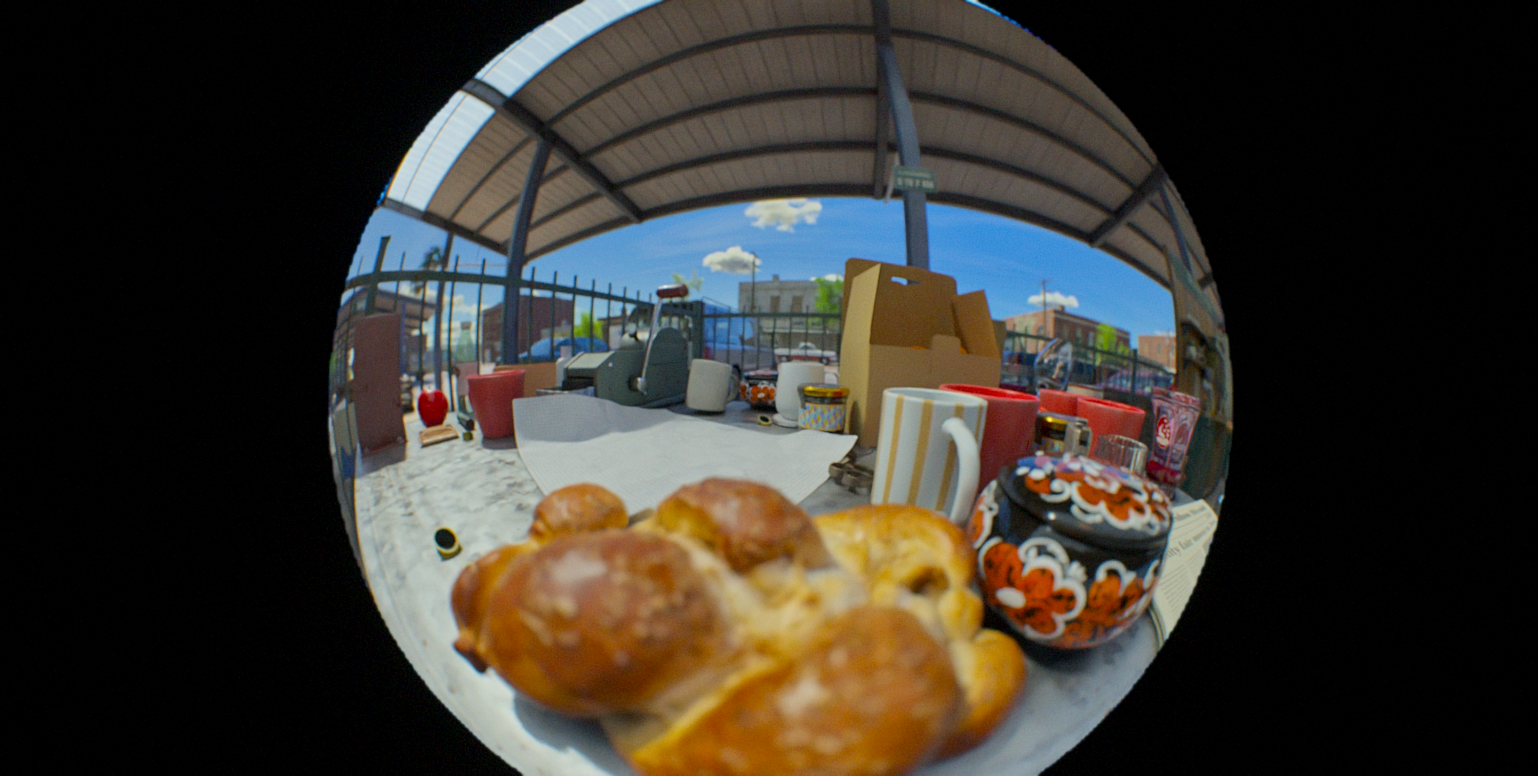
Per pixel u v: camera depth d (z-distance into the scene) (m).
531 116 1.942
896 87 1.566
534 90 1.420
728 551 0.079
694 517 0.092
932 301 0.482
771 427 0.482
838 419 0.389
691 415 0.547
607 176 4.151
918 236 1.875
